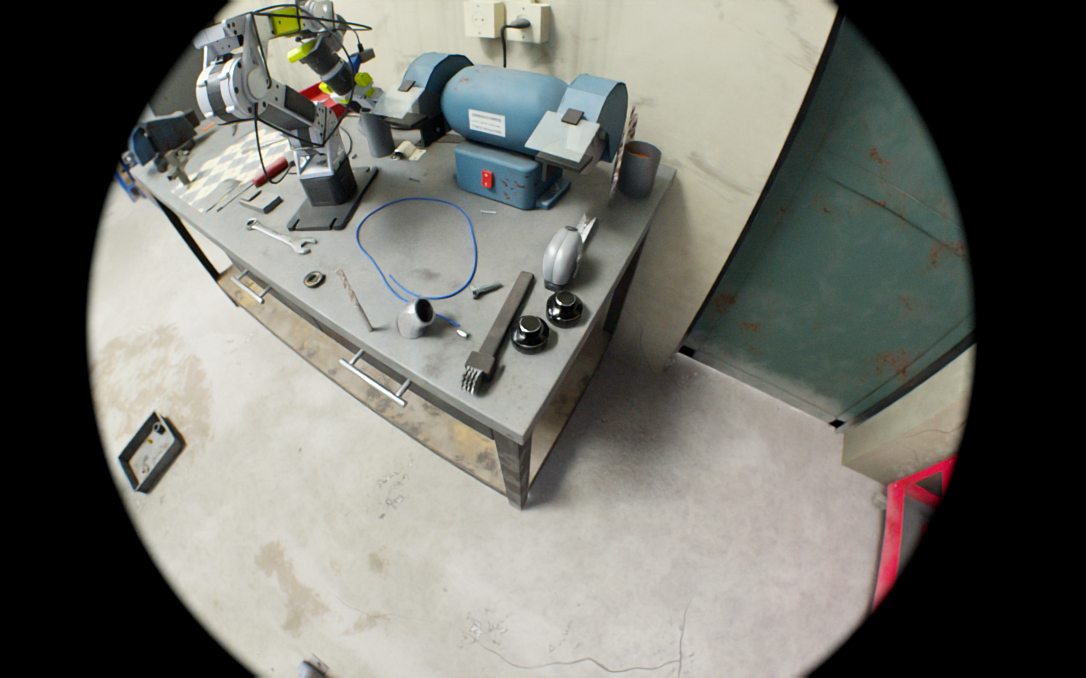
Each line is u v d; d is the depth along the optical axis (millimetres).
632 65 666
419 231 618
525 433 419
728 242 860
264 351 1449
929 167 543
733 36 521
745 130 645
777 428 1296
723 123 660
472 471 1015
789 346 1159
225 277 1447
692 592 965
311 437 1239
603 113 472
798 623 860
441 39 811
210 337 1480
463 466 1022
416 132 853
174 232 1992
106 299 1618
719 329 1291
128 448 1060
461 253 586
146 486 1004
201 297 1631
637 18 584
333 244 600
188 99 1174
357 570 984
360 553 1018
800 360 1170
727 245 867
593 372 1238
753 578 974
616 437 1286
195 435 1190
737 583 969
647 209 672
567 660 855
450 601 953
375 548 1032
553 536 1084
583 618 932
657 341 1276
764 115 600
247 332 1506
